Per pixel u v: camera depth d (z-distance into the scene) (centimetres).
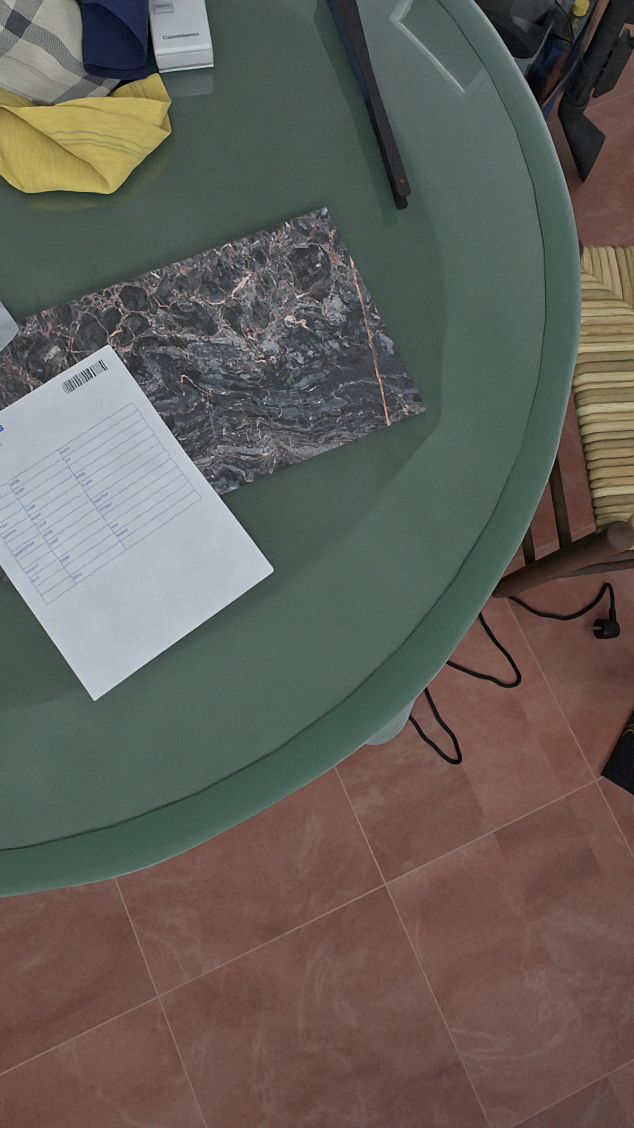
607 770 114.6
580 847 113.0
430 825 112.9
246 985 107.3
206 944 108.3
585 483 125.5
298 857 111.3
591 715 117.3
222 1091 104.4
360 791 113.6
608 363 82.0
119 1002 106.3
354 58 53.8
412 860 111.8
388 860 111.6
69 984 106.5
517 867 112.1
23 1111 102.9
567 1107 105.5
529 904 111.0
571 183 137.9
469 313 51.7
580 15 108.0
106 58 52.8
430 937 109.6
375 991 107.8
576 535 123.5
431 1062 106.1
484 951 109.4
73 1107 103.3
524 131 54.5
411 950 109.1
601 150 139.7
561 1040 107.3
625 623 120.7
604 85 118.6
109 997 106.3
